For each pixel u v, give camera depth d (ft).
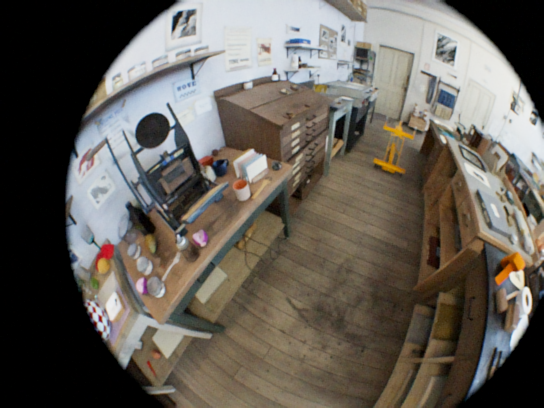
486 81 5.954
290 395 2.316
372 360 2.941
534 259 1.269
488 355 0.660
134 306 1.167
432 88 9.672
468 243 2.397
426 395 1.200
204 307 3.097
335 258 4.895
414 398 1.282
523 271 1.276
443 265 3.236
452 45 5.792
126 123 1.530
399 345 3.129
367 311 3.864
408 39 7.726
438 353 1.856
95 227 1.353
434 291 2.954
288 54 4.496
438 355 1.825
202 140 3.510
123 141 1.624
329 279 4.467
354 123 7.484
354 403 2.116
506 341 0.632
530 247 1.366
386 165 7.662
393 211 6.183
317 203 6.296
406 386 1.951
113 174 1.630
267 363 2.878
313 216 5.895
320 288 4.291
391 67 10.830
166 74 1.778
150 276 1.735
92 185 1.174
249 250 4.224
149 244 1.899
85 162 0.885
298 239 5.279
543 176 5.216
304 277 4.485
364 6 4.916
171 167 1.943
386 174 7.728
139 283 1.471
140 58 1.002
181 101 2.476
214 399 1.833
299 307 3.929
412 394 1.365
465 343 1.196
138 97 1.507
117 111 1.213
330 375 2.732
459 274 2.316
